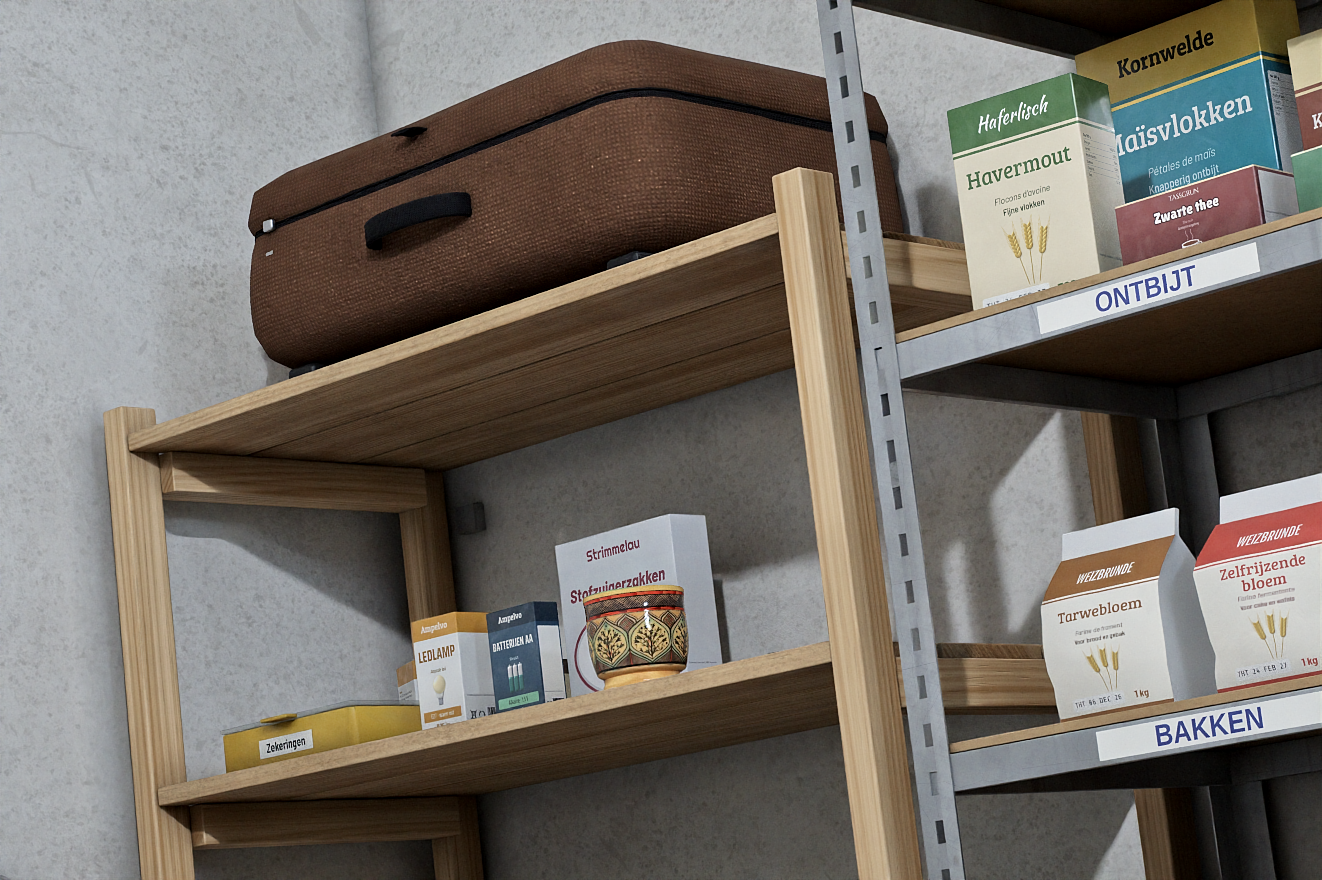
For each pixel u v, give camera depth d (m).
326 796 3.274
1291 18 2.701
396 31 3.673
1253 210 2.432
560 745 3.020
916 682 2.518
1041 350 2.652
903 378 2.549
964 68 3.102
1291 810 2.803
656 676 2.777
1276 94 2.660
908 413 3.124
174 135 3.459
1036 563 3.007
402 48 3.664
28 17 3.346
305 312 3.086
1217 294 2.513
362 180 3.048
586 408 3.285
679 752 3.238
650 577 3.130
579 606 3.203
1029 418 3.023
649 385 3.207
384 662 3.519
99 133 3.383
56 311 3.291
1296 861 2.796
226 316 3.458
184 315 3.415
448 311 2.990
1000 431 3.046
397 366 2.988
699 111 2.868
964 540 3.067
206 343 3.429
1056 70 3.026
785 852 3.198
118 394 3.327
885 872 2.528
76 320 3.308
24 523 3.205
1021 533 3.021
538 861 3.435
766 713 2.942
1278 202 2.450
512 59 3.538
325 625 3.468
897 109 3.156
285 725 3.120
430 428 3.295
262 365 3.481
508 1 3.548
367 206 3.039
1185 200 2.474
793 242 2.634
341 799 3.321
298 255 3.095
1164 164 2.722
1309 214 2.303
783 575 3.222
